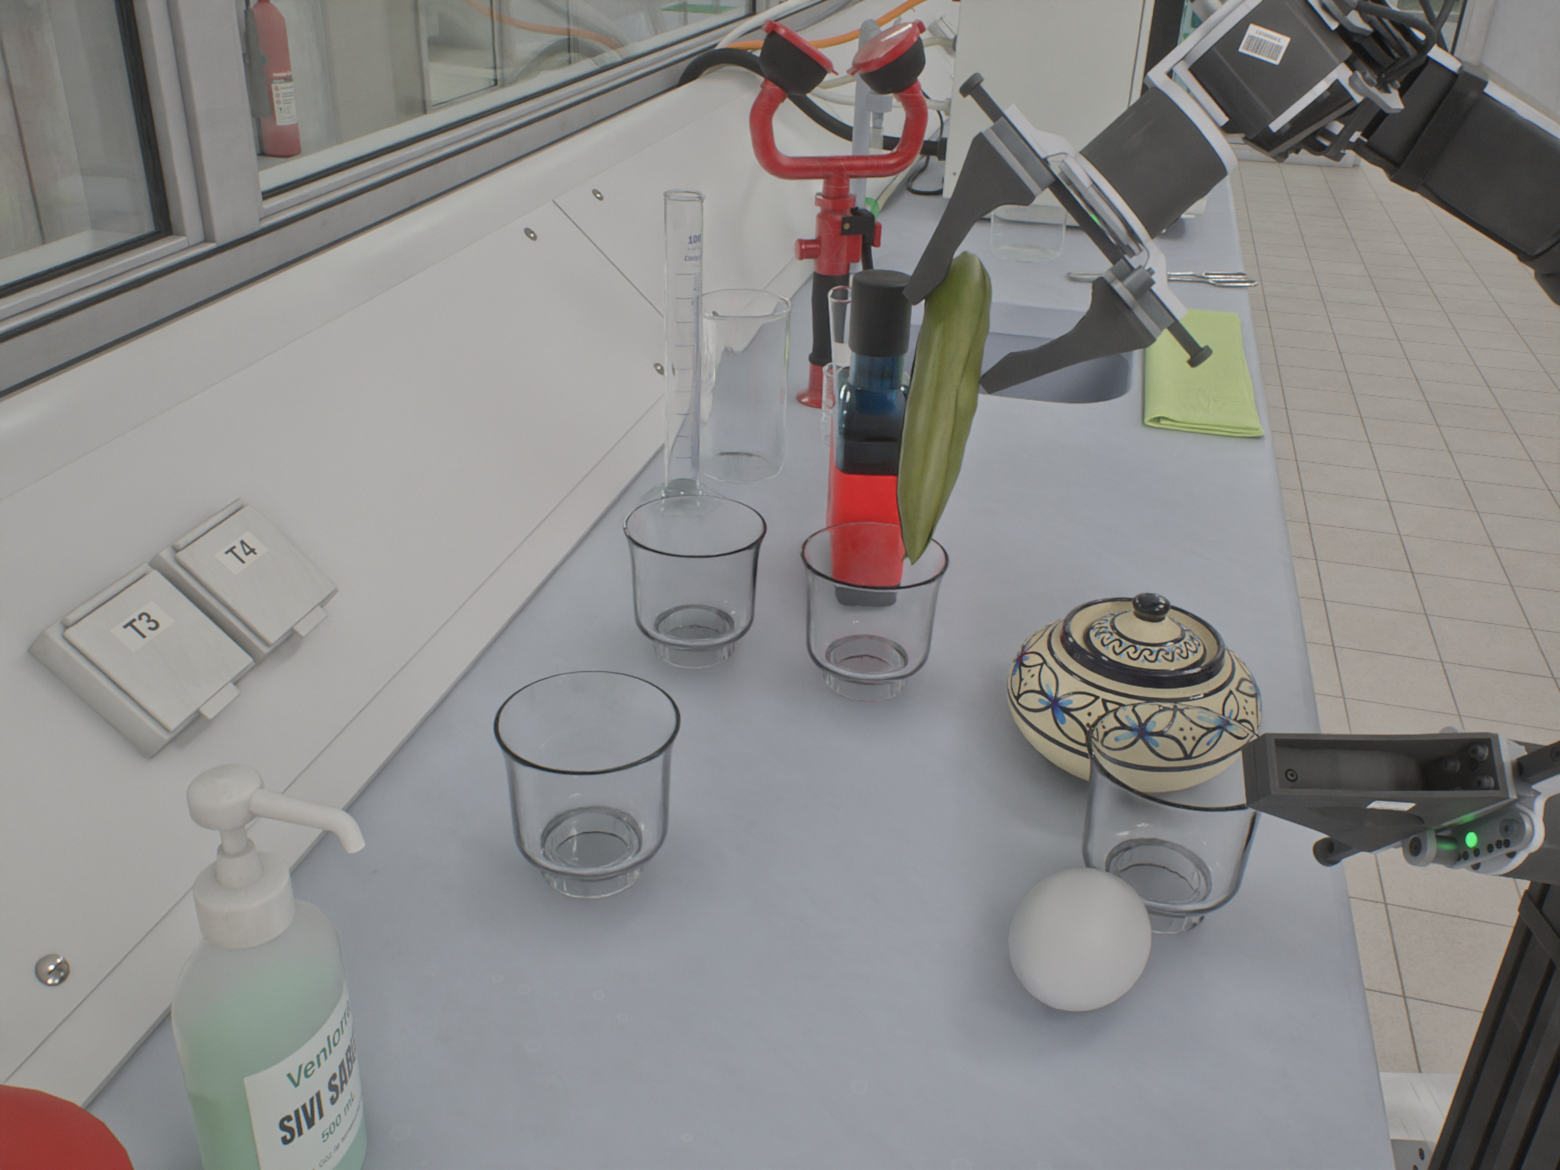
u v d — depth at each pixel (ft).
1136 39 6.309
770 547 3.641
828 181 4.270
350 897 2.400
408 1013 2.170
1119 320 2.259
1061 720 2.642
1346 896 2.500
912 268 6.097
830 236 4.322
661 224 5.113
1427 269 17.781
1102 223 2.303
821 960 2.299
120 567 2.549
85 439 2.670
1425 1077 3.925
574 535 3.615
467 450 3.492
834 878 2.482
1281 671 3.164
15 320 2.980
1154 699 2.602
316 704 2.687
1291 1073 2.119
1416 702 8.616
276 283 3.489
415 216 4.139
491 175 5.026
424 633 3.008
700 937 2.338
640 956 2.294
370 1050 2.102
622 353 4.345
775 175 4.223
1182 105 2.137
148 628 2.418
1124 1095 2.071
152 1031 2.122
